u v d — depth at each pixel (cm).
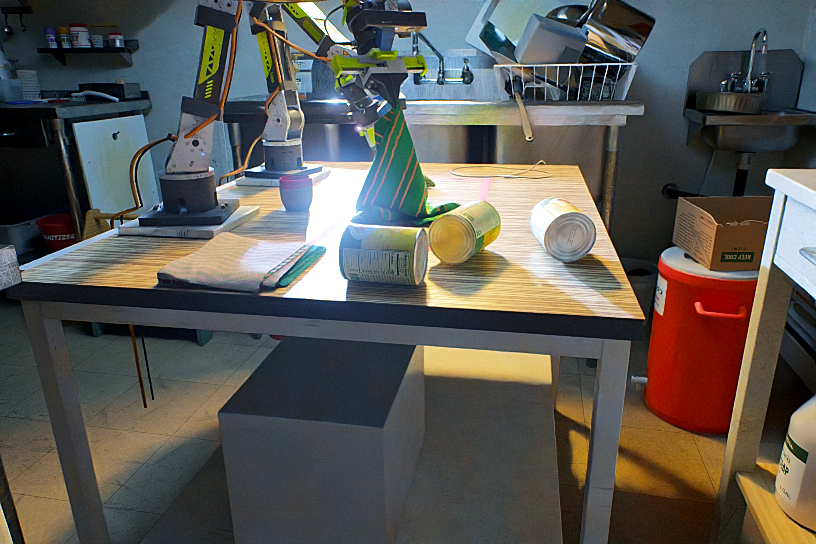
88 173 248.8
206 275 79.5
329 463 98.8
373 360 116.1
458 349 182.1
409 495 121.1
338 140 211.0
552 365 183.1
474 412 149.3
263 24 136.0
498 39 203.6
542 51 182.9
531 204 122.3
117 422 188.3
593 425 75.3
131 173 110.8
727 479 125.4
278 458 100.5
